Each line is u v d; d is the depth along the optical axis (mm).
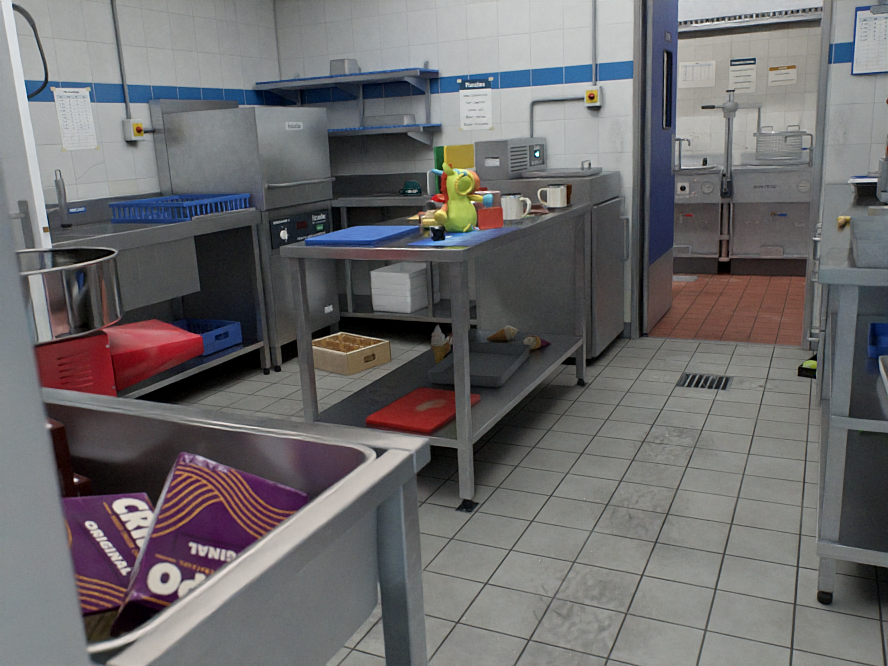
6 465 342
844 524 2101
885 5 3801
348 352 4335
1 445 339
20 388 346
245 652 700
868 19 3850
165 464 1069
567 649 1953
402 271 5225
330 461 945
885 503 2203
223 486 891
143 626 596
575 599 2159
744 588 2168
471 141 4918
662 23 4622
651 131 4523
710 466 2948
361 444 931
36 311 1823
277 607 738
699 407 3565
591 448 3171
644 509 2645
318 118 4592
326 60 5222
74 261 2242
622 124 4499
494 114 4812
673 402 3646
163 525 819
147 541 809
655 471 2931
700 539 2436
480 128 4870
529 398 3802
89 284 1919
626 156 4532
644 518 2584
